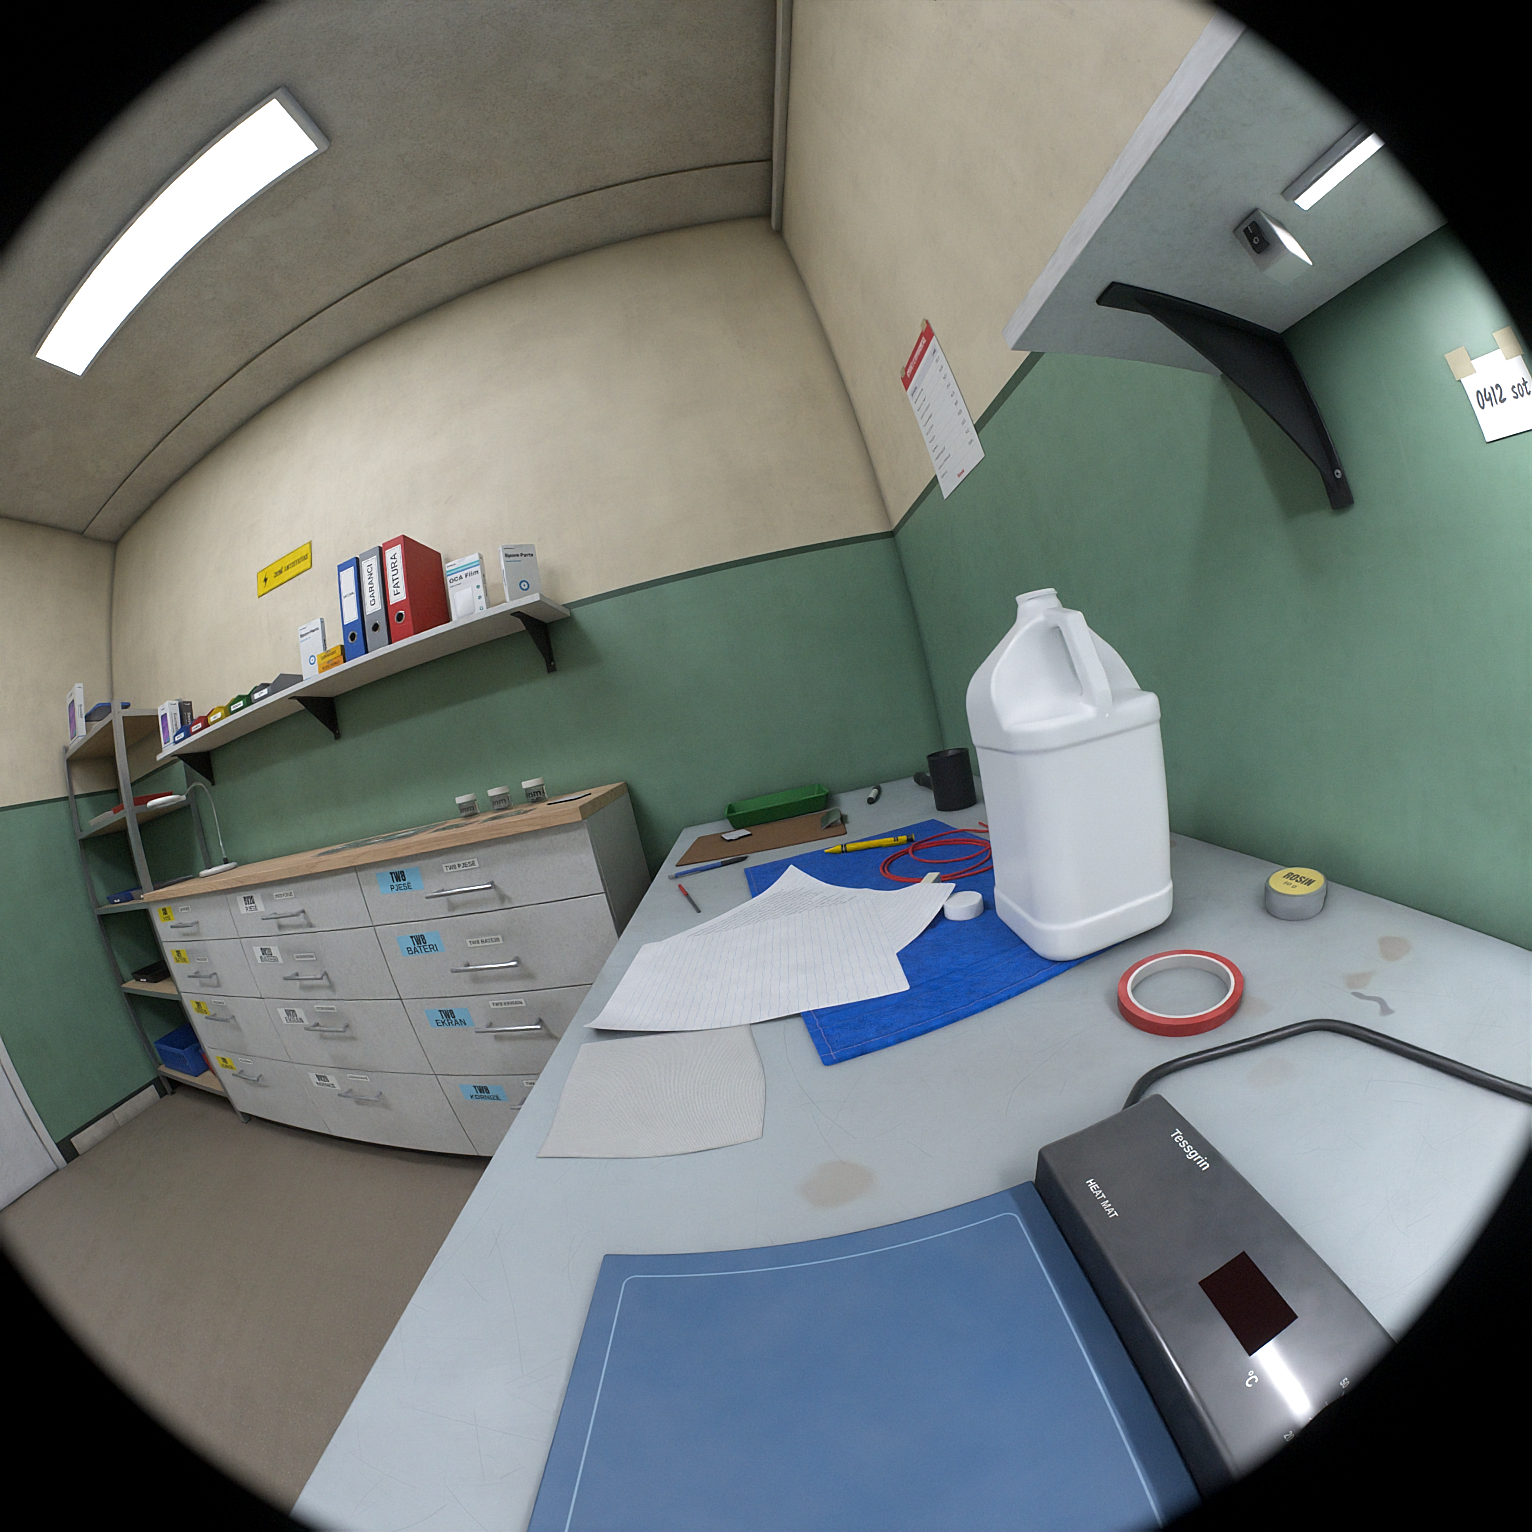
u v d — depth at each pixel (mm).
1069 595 656
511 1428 76
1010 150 315
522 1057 1057
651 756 1390
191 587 1398
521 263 1256
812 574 1349
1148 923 340
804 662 1364
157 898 1061
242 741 1427
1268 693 340
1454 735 132
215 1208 674
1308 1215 69
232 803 1444
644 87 648
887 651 1357
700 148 927
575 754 1394
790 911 637
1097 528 547
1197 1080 188
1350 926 210
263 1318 376
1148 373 354
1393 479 138
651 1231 206
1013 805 388
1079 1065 248
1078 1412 51
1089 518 556
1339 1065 126
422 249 1028
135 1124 884
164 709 1228
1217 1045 203
